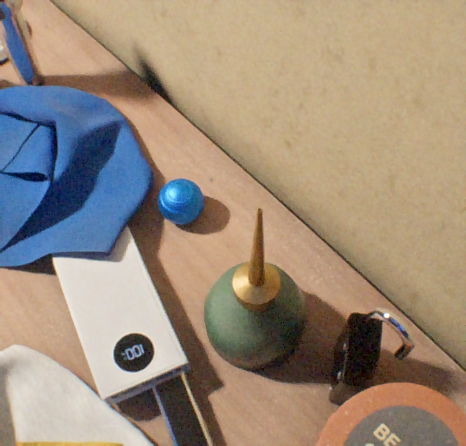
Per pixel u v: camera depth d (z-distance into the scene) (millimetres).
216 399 408
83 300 423
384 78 304
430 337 448
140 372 389
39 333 436
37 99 513
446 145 298
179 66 507
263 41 376
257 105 440
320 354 425
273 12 345
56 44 609
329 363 421
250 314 373
